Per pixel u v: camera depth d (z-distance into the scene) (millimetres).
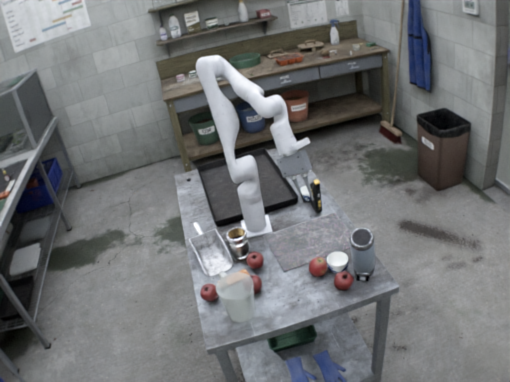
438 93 3273
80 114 3991
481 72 2623
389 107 4010
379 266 1455
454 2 2635
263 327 1321
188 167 3830
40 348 2410
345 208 3174
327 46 4057
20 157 3116
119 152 4304
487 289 2200
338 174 3605
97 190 4156
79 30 3573
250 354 1919
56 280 3005
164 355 2271
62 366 2266
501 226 2623
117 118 4115
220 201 2005
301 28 4091
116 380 2147
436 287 2322
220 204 1982
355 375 1706
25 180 2756
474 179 3087
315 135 4328
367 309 2306
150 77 3991
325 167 3743
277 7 3924
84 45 3659
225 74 1554
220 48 3989
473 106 2846
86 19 3534
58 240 3484
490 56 2466
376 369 1654
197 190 2138
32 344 2446
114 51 3769
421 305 2236
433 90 3335
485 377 1724
